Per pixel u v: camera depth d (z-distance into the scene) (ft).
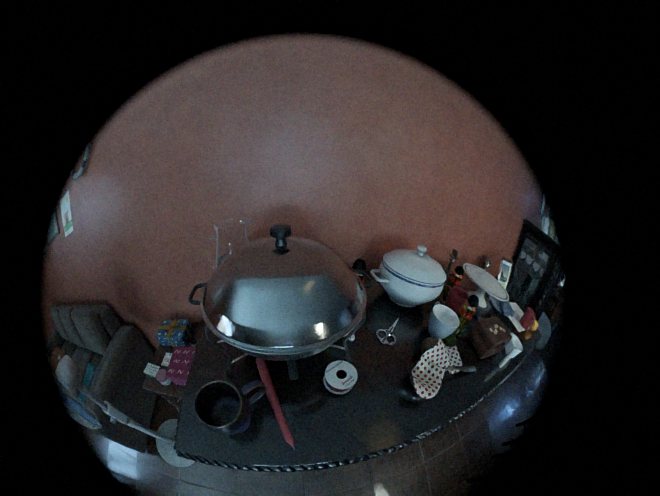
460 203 1.964
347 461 0.734
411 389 1.068
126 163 1.163
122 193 1.421
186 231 2.042
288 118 1.343
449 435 2.565
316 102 1.214
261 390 0.962
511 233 2.201
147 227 1.869
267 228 2.181
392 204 2.058
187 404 0.930
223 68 0.684
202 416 0.738
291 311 0.731
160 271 2.339
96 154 0.729
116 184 1.289
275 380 1.167
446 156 1.509
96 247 1.748
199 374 1.136
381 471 2.310
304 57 0.711
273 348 0.714
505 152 0.980
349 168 1.769
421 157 1.597
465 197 1.882
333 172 1.799
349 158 1.688
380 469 2.355
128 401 2.057
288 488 2.135
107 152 0.853
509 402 2.400
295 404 1.032
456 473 1.563
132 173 1.305
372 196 1.994
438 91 0.751
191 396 0.985
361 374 1.208
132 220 1.732
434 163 1.621
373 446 0.779
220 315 0.769
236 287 0.772
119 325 2.697
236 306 0.749
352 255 2.516
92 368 1.961
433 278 1.429
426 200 1.995
